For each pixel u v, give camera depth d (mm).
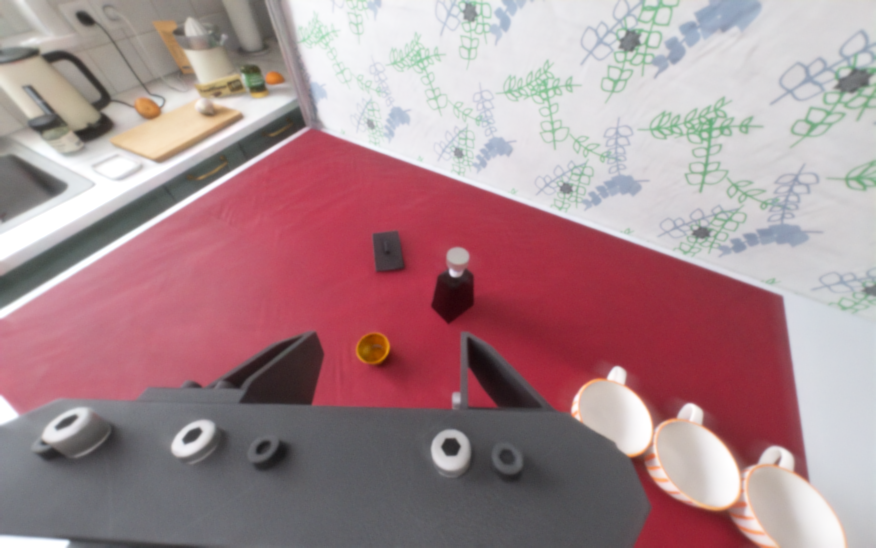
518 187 910
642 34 556
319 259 768
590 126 702
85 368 594
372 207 888
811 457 525
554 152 784
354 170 995
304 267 752
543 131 762
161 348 621
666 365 618
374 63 863
